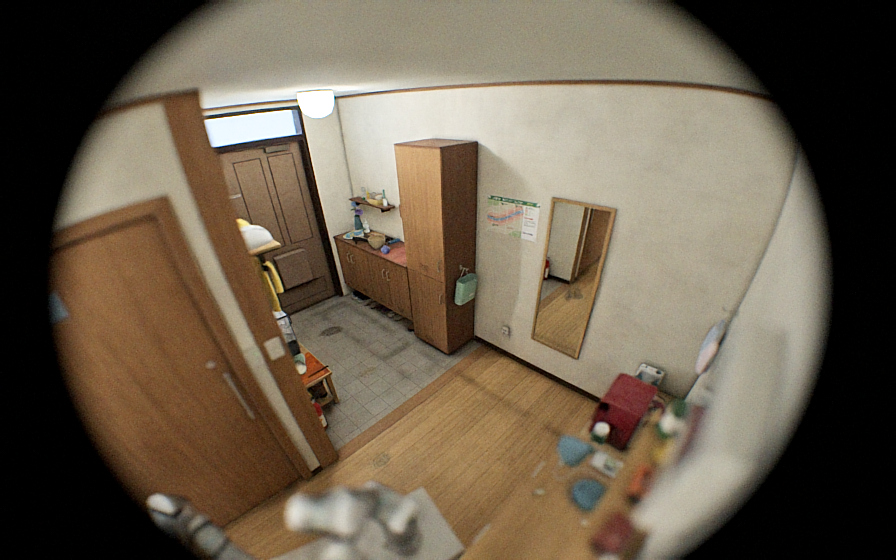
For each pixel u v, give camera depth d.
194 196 1.173
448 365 3.226
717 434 0.449
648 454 1.040
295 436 2.003
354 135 3.444
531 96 2.022
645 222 1.899
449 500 2.090
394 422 2.664
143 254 1.157
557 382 2.977
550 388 2.921
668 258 1.892
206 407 1.561
